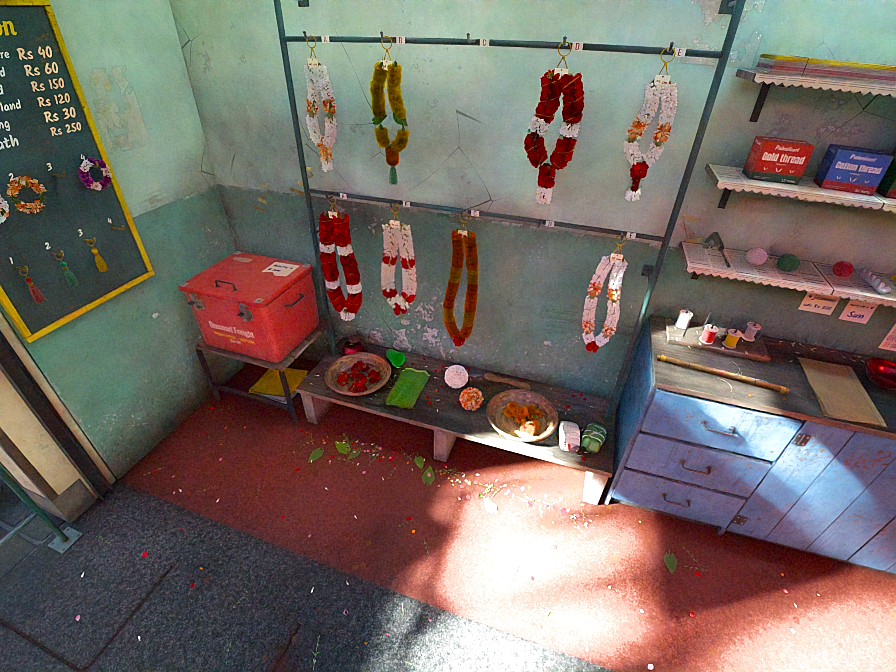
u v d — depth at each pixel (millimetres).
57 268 1620
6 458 1658
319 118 1899
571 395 2241
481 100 1649
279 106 1927
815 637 1559
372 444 2297
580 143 1621
